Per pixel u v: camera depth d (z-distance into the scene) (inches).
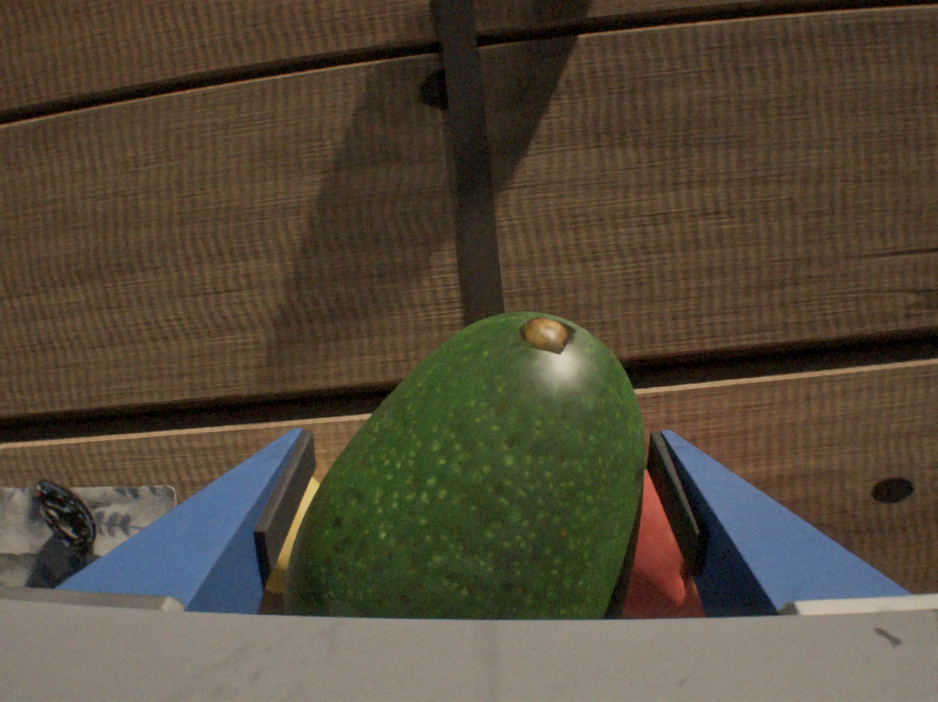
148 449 15.88
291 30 14.56
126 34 14.81
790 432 14.82
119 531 16.13
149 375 15.66
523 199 14.65
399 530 4.32
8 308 15.73
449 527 4.22
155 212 15.22
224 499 4.03
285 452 4.70
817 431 14.78
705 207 14.41
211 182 15.06
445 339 15.10
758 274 14.49
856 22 13.75
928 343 15.57
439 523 4.24
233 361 15.48
